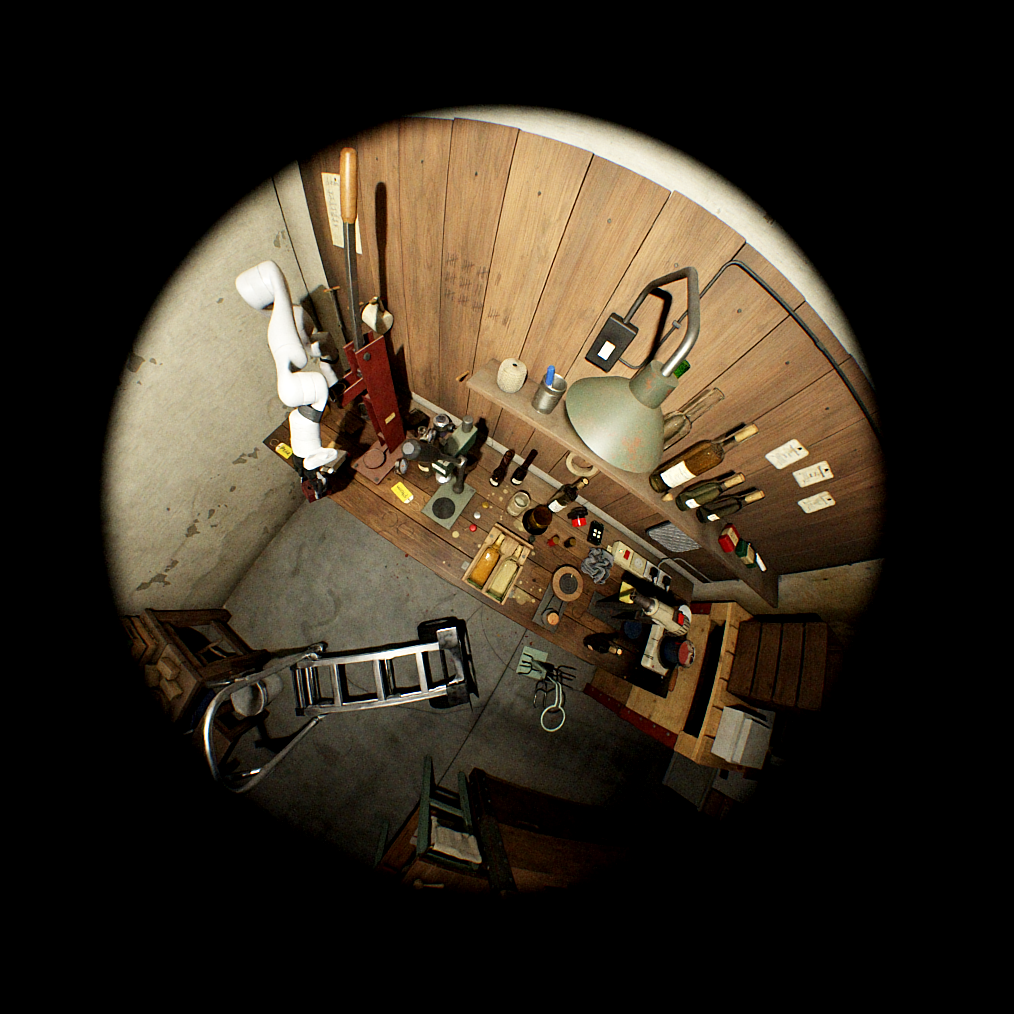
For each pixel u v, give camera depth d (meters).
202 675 0.659
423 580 1.583
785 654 0.612
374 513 0.856
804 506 0.431
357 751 1.091
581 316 0.445
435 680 1.369
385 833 0.840
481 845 0.662
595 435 0.263
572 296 0.420
